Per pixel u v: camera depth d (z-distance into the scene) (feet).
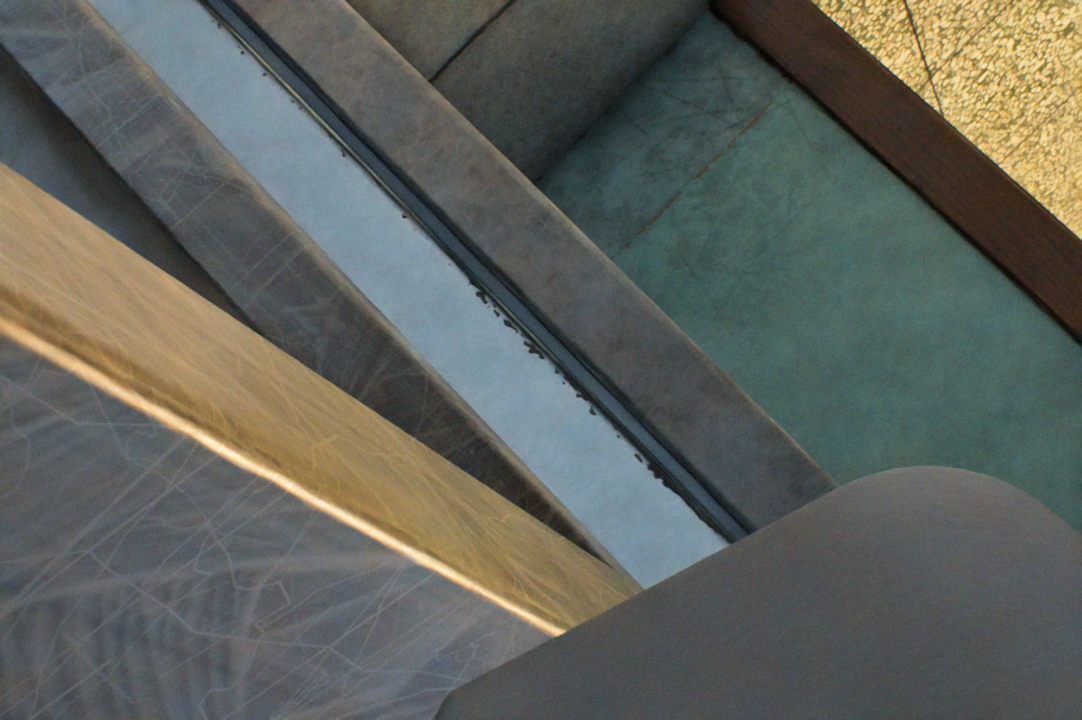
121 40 3.257
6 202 0.742
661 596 0.221
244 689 0.844
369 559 0.838
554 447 3.302
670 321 3.316
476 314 3.389
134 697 0.795
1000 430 6.326
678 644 0.209
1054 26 8.536
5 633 0.715
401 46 6.052
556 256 3.386
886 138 6.595
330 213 3.501
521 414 3.329
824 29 6.735
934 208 6.541
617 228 6.809
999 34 8.282
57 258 0.735
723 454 3.237
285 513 0.777
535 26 6.384
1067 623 0.171
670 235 6.754
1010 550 0.189
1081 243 6.359
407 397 2.918
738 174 6.740
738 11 6.830
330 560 0.820
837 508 0.213
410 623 0.896
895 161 6.570
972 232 6.451
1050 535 0.195
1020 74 8.626
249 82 3.601
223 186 3.073
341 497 0.808
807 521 0.215
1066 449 6.259
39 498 0.678
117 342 0.703
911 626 0.182
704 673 0.199
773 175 6.708
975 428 6.348
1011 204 6.438
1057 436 6.275
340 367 2.956
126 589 0.744
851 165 6.646
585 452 3.286
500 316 3.379
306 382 0.972
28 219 0.749
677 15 6.813
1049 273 6.357
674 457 3.275
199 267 3.055
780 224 6.664
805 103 6.735
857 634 0.187
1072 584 0.180
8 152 3.702
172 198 3.092
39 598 0.714
